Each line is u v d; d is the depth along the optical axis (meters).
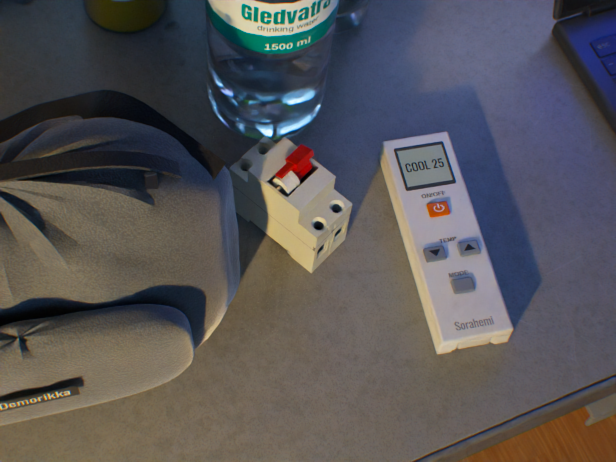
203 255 0.695
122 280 0.663
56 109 0.710
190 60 0.883
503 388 0.773
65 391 0.679
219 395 0.757
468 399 0.767
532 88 0.891
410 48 0.902
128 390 0.717
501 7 0.927
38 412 0.708
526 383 0.775
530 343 0.789
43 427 0.740
